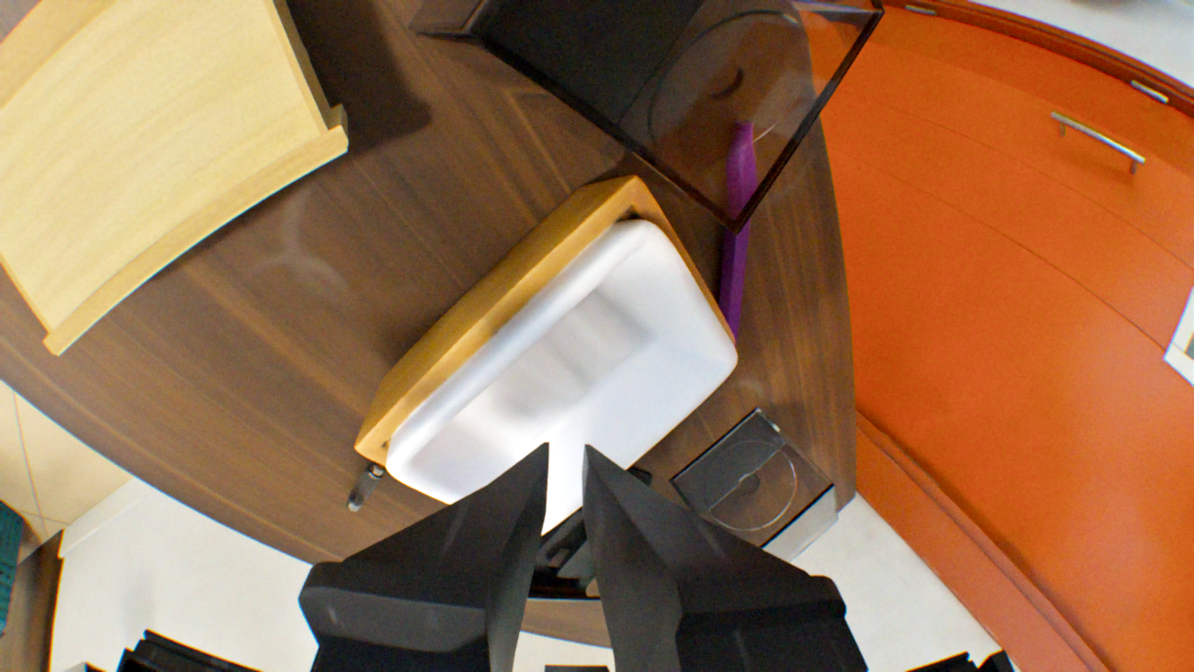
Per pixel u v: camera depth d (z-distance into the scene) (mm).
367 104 129
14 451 799
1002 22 977
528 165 165
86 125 63
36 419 824
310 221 140
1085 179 492
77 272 77
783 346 299
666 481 322
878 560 538
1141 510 349
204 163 85
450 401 144
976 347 593
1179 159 535
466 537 76
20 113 50
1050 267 526
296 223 138
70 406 118
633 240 141
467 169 156
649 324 199
